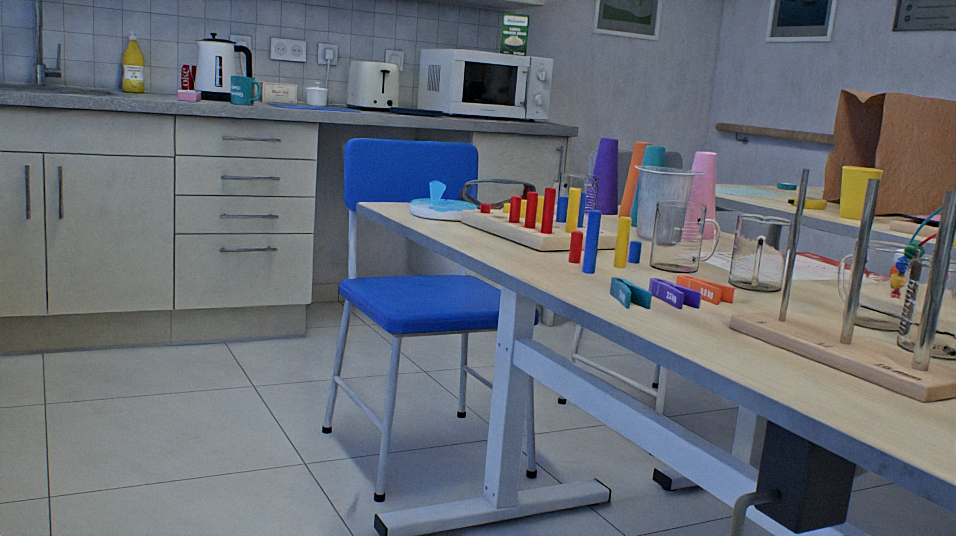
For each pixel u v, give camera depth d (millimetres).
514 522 2041
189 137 2907
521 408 1969
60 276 2822
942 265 846
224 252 3048
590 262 1291
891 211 1859
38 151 2712
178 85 3390
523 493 2093
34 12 3114
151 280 2956
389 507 2063
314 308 3745
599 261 1400
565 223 1594
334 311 3724
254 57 3497
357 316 3677
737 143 4458
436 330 2069
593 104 4297
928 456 696
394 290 2270
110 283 2898
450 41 3866
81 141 2761
